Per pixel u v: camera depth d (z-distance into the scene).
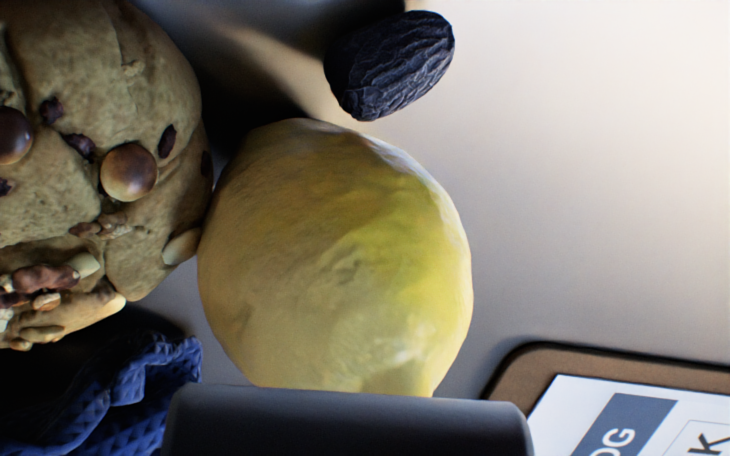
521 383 0.491
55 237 0.366
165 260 0.376
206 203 0.379
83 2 0.346
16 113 0.336
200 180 0.372
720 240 0.473
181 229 0.376
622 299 0.481
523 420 0.156
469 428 0.153
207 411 0.152
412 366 0.353
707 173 0.452
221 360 0.455
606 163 0.440
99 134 0.345
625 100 0.425
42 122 0.342
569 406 0.502
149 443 0.428
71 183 0.347
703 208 0.462
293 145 0.369
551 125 0.425
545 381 0.493
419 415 0.154
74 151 0.346
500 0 0.392
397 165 0.367
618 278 0.474
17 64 0.341
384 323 0.349
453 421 0.154
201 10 0.373
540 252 0.458
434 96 0.408
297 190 0.356
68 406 0.413
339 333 0.348
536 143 0.428
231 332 0.363
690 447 0.531
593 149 0.435
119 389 0.415
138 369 0.422
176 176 0.363
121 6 0.360
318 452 0.147
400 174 0.364
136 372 0.421
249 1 0.374
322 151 0.365
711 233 0.470
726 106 0.436
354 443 0.149
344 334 0.348
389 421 0.153
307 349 0.351
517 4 0.395
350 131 0.377
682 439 0.527
